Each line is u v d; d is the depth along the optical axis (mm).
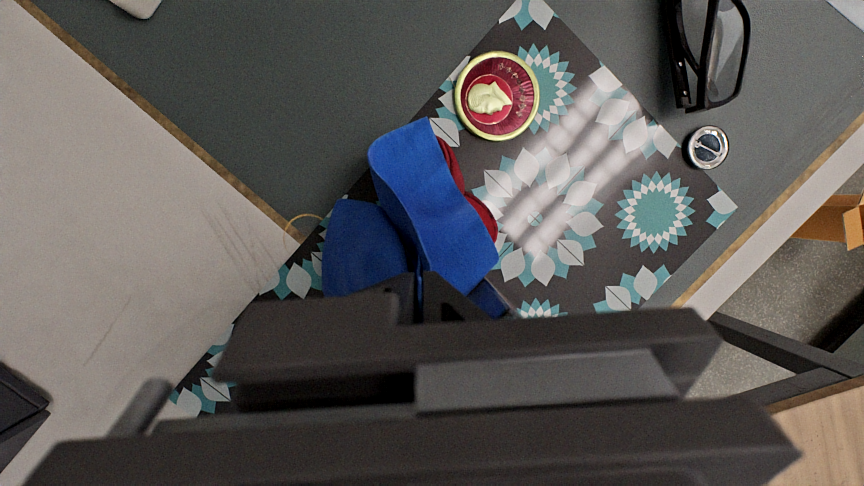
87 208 238
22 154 232
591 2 234
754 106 247
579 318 61
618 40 238
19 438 231
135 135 233
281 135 237
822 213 967
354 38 231
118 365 252
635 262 257
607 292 259
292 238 246
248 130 236
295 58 231
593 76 239
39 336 248
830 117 250
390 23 231
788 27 241
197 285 247
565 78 239
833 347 1175
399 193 195
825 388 381
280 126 236
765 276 1176
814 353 434
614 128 244
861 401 370
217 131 235
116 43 226
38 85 227
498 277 254
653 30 238
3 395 231
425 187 188
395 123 239
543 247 253
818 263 1178
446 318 106
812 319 1202
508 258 253
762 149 251
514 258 253
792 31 242
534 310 258
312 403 64
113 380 254
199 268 246
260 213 243
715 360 1207
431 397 53
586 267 256
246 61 230
